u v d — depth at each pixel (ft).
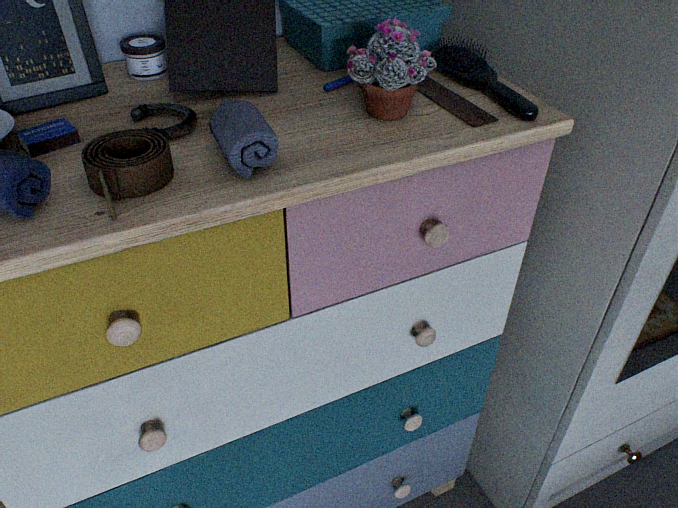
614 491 4.480
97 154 1.960
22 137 2.131
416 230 2.455
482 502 4.397
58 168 2.075
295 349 2.554
